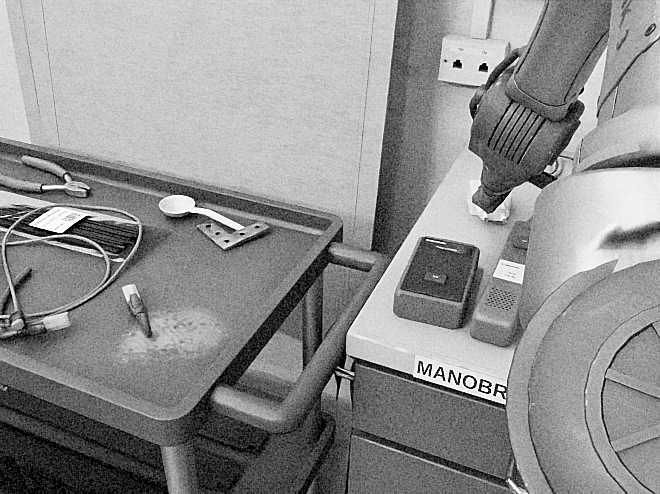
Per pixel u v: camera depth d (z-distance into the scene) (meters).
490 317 0.516
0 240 0.700
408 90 0.910
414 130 0.937
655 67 0.187
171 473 0.529
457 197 0.742
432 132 0.927
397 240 1.045
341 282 0.907
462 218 0.701
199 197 0.773
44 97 0.989
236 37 0.823
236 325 0.588
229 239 0.702
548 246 0.181
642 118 0.177
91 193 0.789
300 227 0.732
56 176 0.831
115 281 0.641
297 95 0.821
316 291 0.736
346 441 1.023
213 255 0.684
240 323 0.591
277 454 0.860
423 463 0.584
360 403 0.578
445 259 0.582
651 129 0.173
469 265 0.575
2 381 0.529
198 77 0.868
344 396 0.987
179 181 0.779
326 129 0.824
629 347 0.148
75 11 0.905
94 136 0.980
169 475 0.533
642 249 0.164
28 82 1.072
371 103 0.787
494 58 0.810
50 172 0.836
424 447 0.573
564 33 0.368
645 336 0.147
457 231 0.678
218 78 0.857
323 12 0.766
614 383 0.147
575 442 0.149
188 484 0.541
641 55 0.197
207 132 0.897
